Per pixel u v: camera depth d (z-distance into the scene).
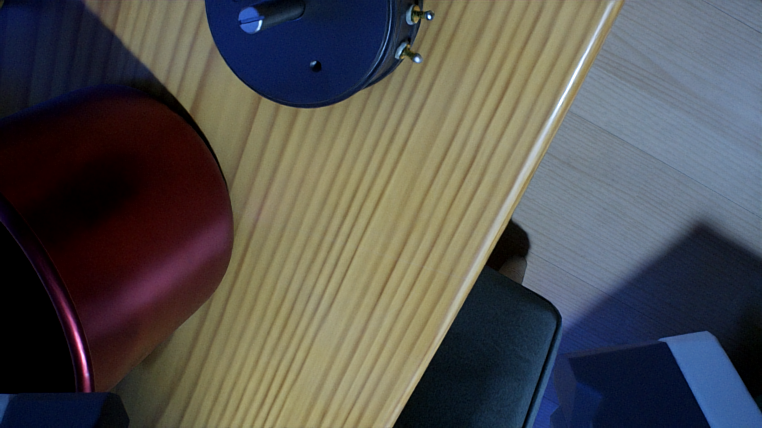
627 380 0.065
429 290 0.220
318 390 0.247
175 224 0.202
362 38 0.180
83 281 0.168
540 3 0.182
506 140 0.197
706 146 0.904
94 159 0.187
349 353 0.237
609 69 0.913
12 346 0.220
